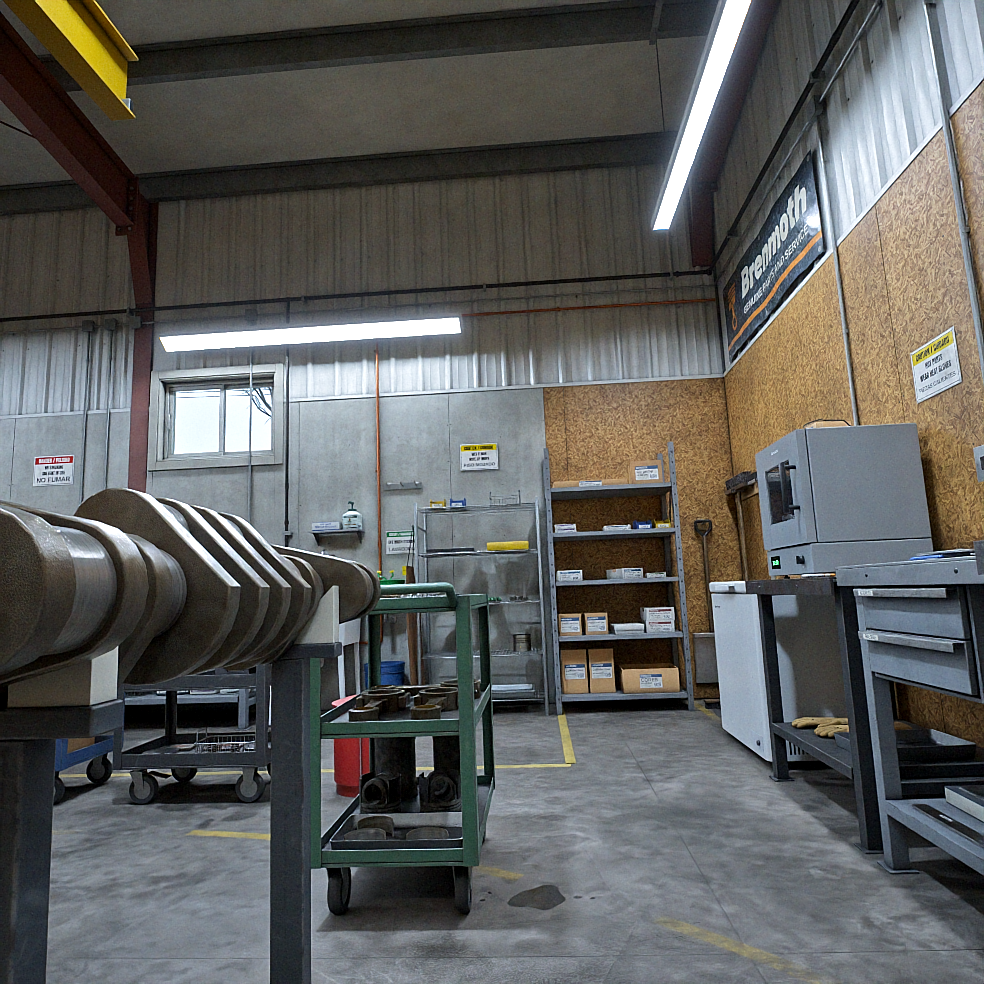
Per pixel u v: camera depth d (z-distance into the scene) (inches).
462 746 69.07
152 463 215.33
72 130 190.96
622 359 211.37
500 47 176.44
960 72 91.46
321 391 216.45
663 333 211.97
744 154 180.72
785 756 112.98
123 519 31.14
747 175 179.35
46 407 221.50
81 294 226.97
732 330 195.07
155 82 183.18
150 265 226.51
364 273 220.59
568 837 90.74
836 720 107.25
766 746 119.35
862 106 117.81
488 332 215.71
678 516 184.98
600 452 207.07
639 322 212.99
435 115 205.89
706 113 133.78
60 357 224.10
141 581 21.45
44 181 227.89
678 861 81.28
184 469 214.88
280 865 45.73
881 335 114.48
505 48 176.83
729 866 79.18
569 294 214.20
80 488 215.35
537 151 220.25
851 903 68.71
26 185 228.23
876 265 114.90
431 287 219.18
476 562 204.63
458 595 71.35
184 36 178.12
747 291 179.73
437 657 201.29
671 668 181.41
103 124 203.10
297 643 47.96
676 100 203.30
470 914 69.97
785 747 113.19
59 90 183.68
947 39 93.78
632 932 64.94
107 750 125.83
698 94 128.45
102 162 204.38
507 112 204.87
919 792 82.19
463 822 67.99
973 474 92.27
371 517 208.72
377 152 220.79
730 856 82.07
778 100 154.01
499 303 216.62
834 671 119.83
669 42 183.94
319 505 210.33
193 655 30.02
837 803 99.66
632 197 219.11
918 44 100.61
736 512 202.94
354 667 202.42
